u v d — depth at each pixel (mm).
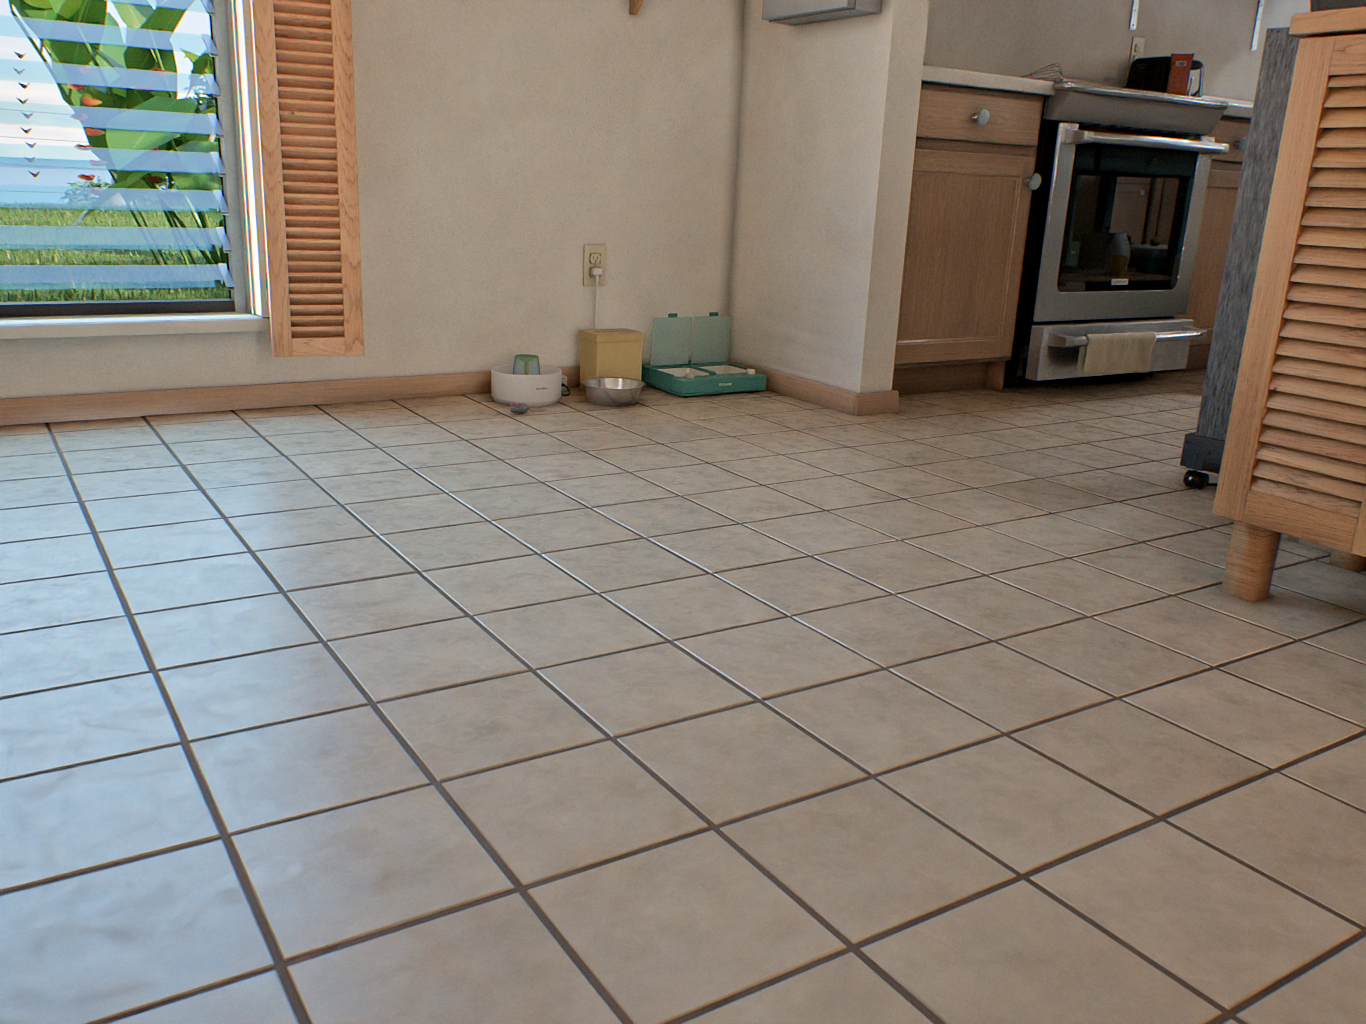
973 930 947
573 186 3156
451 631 1515
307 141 2623
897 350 3221
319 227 2699
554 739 1237
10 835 1020
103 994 832
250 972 862
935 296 3256
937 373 3464
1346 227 1534
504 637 1503
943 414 3142
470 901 958
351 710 1282
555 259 3185
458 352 3102
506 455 2473
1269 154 2228
